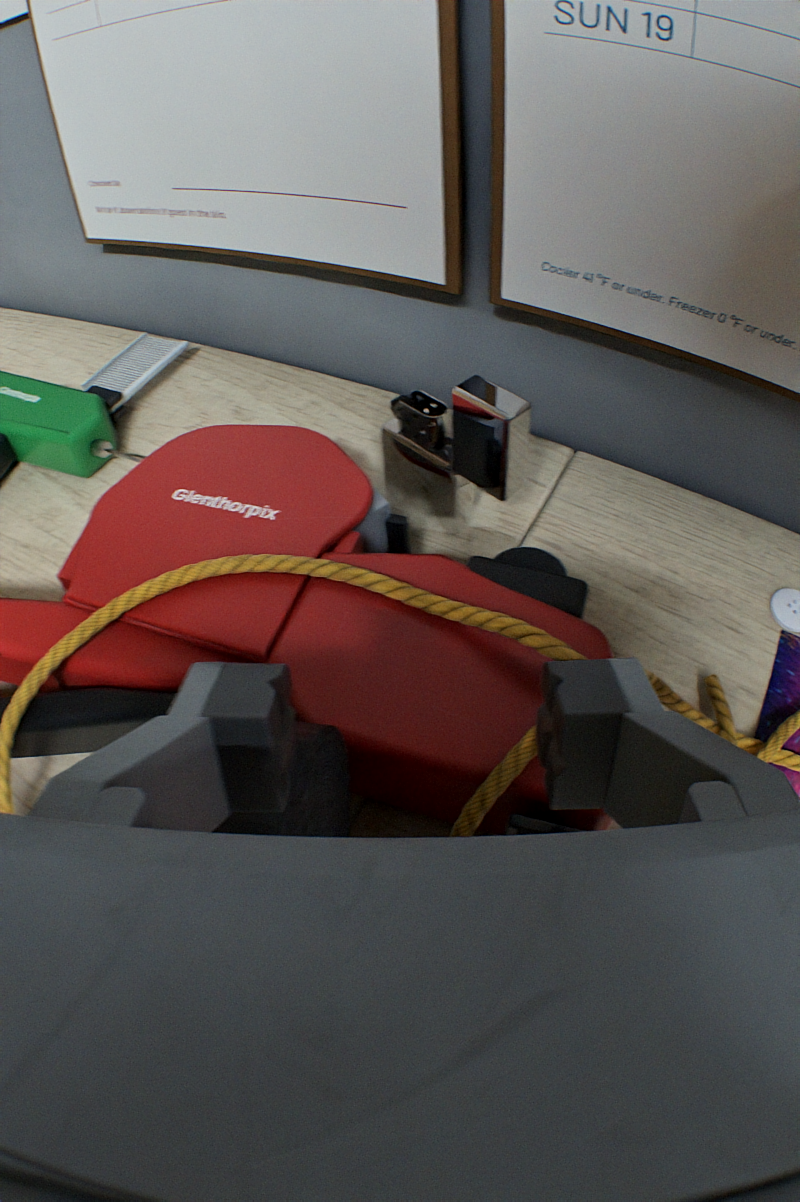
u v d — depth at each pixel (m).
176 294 0.361
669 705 0.211
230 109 0.233
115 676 0.209
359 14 0.180
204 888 0.056
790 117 0.146
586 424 0.300
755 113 0.151
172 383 0.356
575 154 0.193
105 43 0.221
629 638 0.248
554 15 0.155
